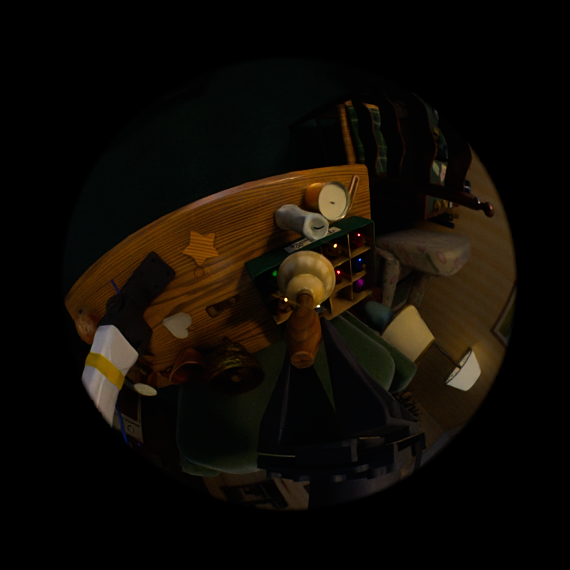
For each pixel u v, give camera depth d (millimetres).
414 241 845
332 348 89
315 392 106
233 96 535
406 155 987
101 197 481
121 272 236
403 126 813
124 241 221
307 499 890
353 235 362
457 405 1072
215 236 296
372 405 51
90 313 203
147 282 264
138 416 806
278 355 513
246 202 289
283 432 69
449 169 228
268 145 789
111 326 137
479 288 833
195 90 365
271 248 356
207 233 287
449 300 1196
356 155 562
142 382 308
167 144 557
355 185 354
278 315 410
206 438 283
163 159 593
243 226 310
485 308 788
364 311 855
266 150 802
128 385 936
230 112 596
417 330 571
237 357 305
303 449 53
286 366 104
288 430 72
